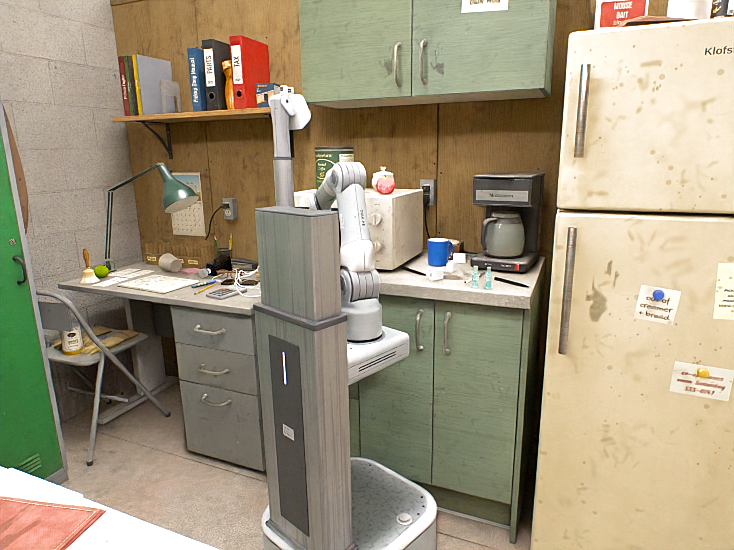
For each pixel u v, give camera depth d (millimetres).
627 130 1184
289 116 1326
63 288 2266
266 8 2225
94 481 2045
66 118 2403
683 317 1226
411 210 1860
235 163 2480
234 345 1950
